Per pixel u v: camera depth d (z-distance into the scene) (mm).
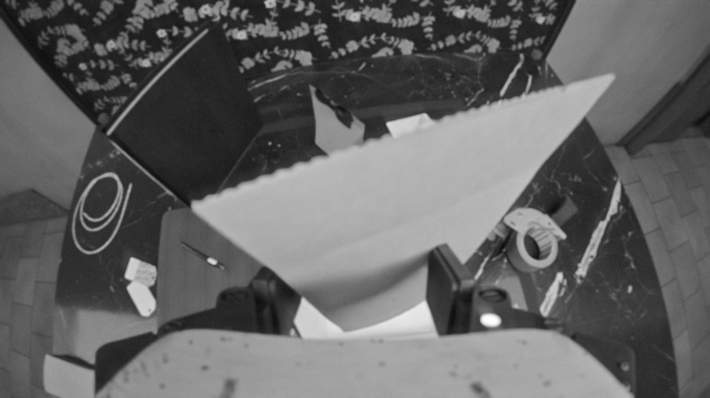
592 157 647
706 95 1038
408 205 70
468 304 83
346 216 61
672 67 890
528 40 792
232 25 643
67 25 460
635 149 1535
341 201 53
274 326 91
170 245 574
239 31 665
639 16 668
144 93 354
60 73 565
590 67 959
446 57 828
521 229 506
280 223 52
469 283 84
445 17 712
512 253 518
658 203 1412
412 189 62
